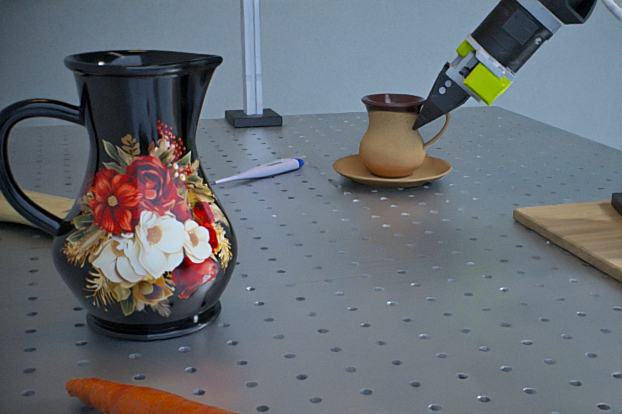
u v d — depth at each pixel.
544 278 0.577
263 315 0.509
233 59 2.667
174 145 0.458
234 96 2.702
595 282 0.572
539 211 0.694
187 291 0.463
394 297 0.540
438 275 0.578
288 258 0.604
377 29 2.803
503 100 3.043
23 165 0.842
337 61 2.787
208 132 1.012
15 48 2.442
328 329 0.492
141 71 0.430
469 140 0.999
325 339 0.479
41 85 2.495
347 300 0.534
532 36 0.751
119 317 0.465
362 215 0.706
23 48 2.449
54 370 0.438
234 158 0.889
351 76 2.819
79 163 0.855
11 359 0.448
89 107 0.446
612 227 0.657
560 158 0.920
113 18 2.510
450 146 0.966
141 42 2.557
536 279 0.575
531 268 0.595
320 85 2.790
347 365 0.450
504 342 0.481
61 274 0.467
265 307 0.521
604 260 0.587
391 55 2.846
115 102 0.438
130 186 0.450
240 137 0.988
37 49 2.463
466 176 0.839
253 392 0.420
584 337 0.489
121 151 0.448
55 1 2.443
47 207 0.645
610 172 0.865
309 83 2.776
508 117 1.146
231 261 0.486
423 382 0.434
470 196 0.769
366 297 0.539
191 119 0.466
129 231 0.449
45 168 0.833
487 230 0.675
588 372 0.448
